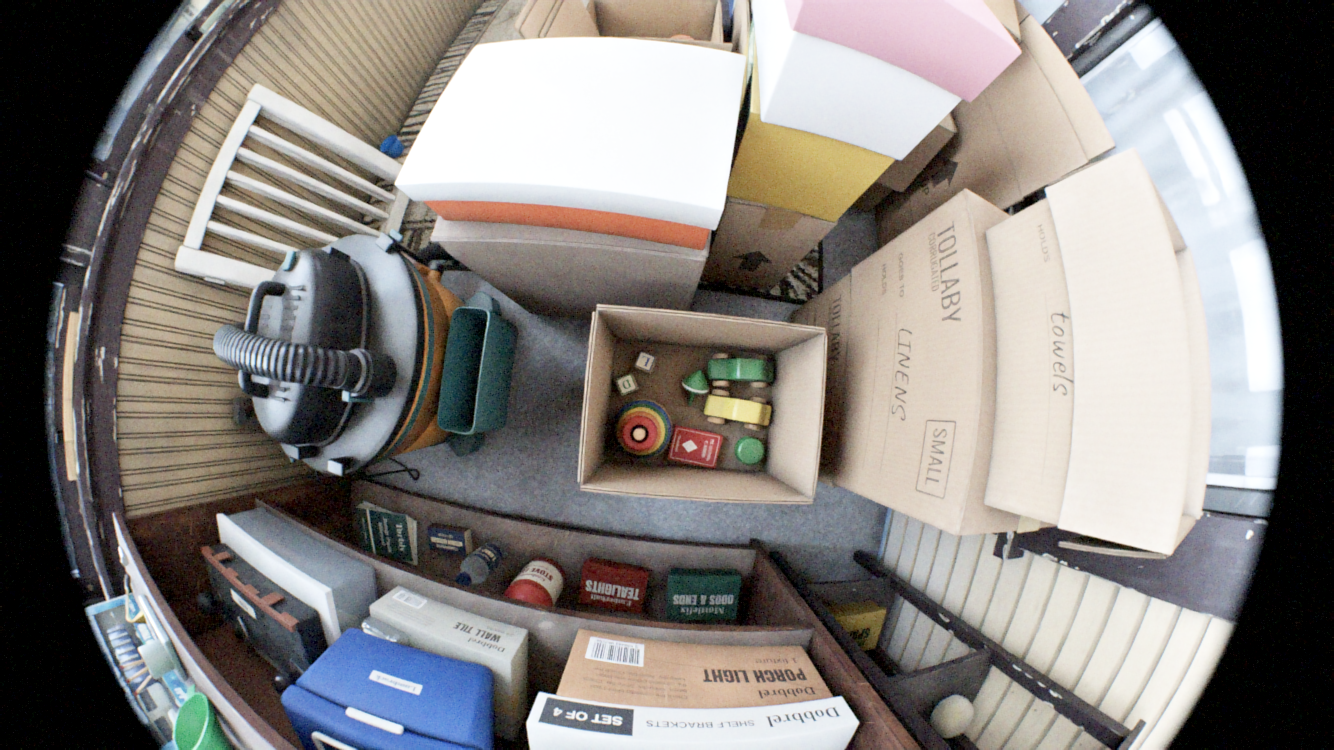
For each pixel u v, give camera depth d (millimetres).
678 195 326
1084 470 156
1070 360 189
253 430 593
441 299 627
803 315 843
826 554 909
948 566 622
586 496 902
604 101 330
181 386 333
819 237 599
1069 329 189
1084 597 249
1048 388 214
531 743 258
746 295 931
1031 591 371
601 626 466
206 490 401
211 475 426
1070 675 201
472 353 692
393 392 487
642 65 333
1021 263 245
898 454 416
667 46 336
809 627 478
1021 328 251
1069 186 154
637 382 684
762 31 307
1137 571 155
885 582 711
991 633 426
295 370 309
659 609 819
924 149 597
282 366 293
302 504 611
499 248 472
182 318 317
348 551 457
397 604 408
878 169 374
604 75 332
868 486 472
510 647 407
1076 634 232
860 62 216
